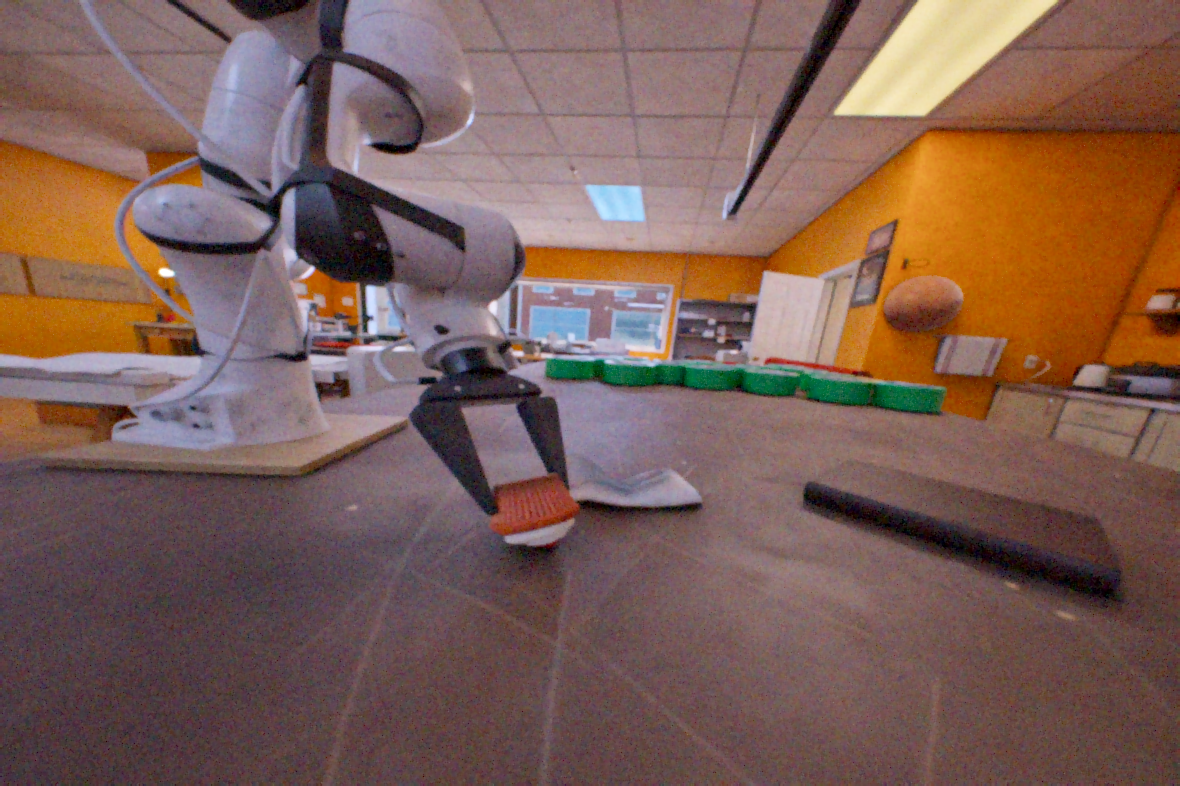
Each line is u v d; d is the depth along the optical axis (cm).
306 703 18.8
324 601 25.6
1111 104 220.5
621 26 188.2
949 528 38.0
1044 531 37.4
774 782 16.7
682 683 21.2
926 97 224.9
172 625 22.9
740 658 23.2
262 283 46.9
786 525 40.9
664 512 42.1
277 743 17.0
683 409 105.6
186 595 25.4
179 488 40.4
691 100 241.6
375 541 33.0
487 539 34.4
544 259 694.5
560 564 31.4
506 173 373.6
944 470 64.4
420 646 22.6
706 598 28.4
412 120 36.9
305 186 26.7
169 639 21.9
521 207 474.6
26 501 35.8
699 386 153.2
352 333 612.8
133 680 19.4
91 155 396.1
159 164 378.0
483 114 273.5
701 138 286.2
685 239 574.8
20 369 166.9
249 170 45.6
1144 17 164.7
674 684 21.2
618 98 244.3
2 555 28.1
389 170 384.9
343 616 24.5
